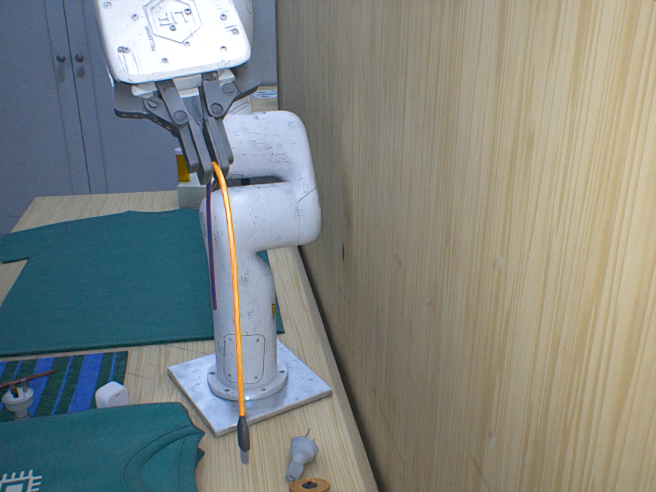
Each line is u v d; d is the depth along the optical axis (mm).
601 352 349
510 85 435
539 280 411
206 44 489
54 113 2932
